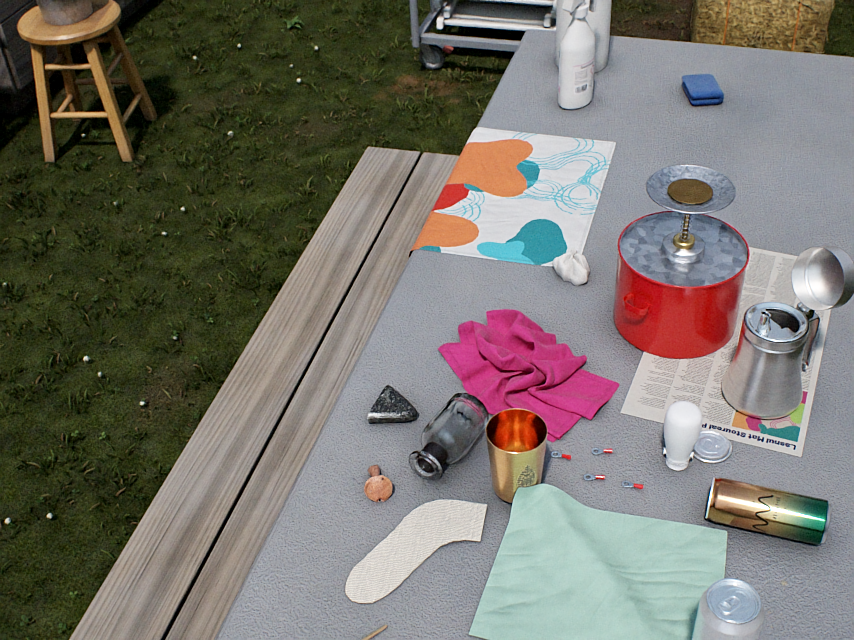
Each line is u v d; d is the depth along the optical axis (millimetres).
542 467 1355
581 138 2077
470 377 1559
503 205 1912
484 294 1721
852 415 1473
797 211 1853
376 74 3919
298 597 1290
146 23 4383
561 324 1654
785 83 2207
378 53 4036
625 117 2131
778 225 1824
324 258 2305
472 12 3863
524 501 1361
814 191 1898
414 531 1355
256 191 3352
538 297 1708
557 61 2303
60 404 2649
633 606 1239
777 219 1838
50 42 3249
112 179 3454
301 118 3695
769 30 3527
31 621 2157
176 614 1634
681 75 2255
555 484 1407
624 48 2365
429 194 2476
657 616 1235
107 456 2504
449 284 1745
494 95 2230
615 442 1459
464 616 1258
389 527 1366
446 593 1284
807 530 1279
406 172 2554
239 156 3521
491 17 3825
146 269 3065
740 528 1335
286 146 3555
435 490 1410
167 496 1807
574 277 1721
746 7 3494
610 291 1710
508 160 2027
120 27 4368
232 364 2731
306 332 2119
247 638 1249
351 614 1268
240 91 3874
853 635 1209
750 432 1458
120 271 3065
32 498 2414
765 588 1264
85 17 3327
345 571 1317
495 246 1818
